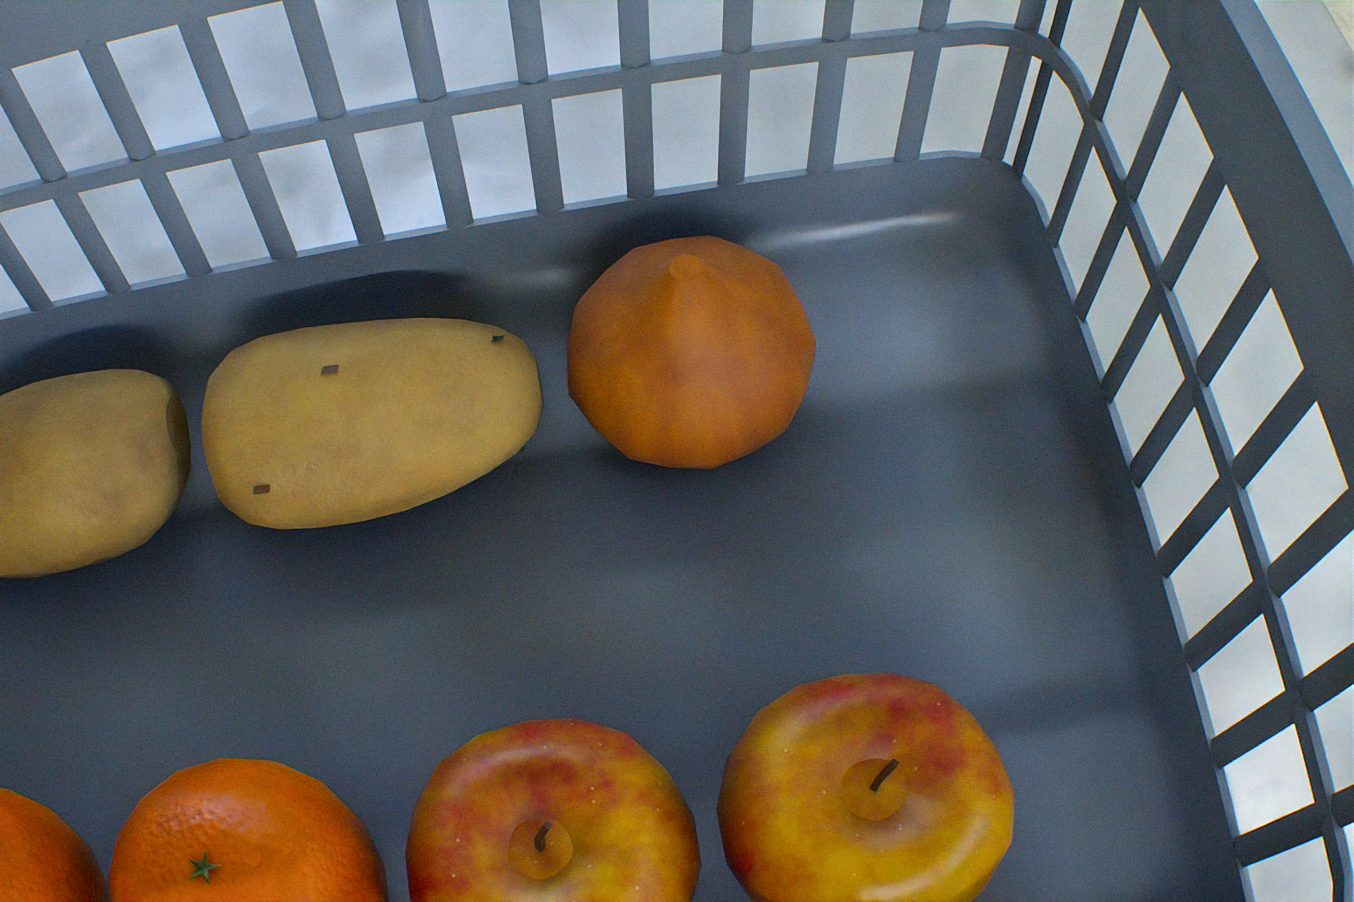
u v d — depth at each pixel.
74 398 0.437
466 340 0.441
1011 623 0.439
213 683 0.445
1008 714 0.426
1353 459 0.305
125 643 0.453
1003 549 0.450
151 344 0.499
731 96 0.451
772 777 0.365
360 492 0.435
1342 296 0.302
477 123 0.546
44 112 0.570
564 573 0.456
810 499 0.462
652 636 0.444
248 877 0.346
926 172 0.488
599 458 0.473
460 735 0.434
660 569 0.454
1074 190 0.444
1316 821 0.327
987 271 0.497
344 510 0.438
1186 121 0.530
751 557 0.454
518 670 0.442
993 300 0.492
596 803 0.364
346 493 0.434
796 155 0.530
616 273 0.450
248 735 0.437
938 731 0.366
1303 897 0.395
